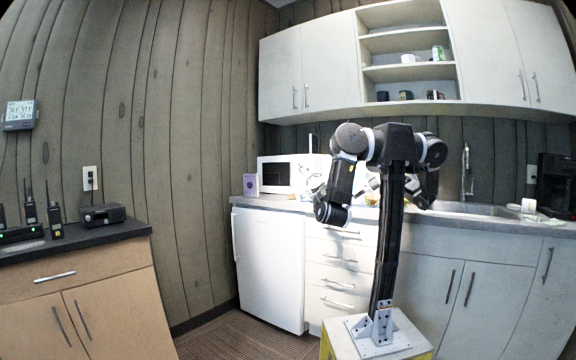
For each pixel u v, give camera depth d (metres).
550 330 0.502
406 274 0.984
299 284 1.314
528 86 0.660
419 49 1.191
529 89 0.661
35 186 0.645
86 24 0.660
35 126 0.602
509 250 0.683
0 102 0.400
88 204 0.890
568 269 0.475
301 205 1.236
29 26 0.383
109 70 0.863
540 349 0.521
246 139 1.749
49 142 0.681
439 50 0.945
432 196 0.784
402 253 0.989
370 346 0.709
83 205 0.867
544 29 0.460
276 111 1.620
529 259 0.619
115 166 0.996
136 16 0.880
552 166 0.625
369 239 1.079
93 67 0.784
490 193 1.123
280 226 1.338
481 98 0.852
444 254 0.870
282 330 1.490
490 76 0.790
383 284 0.739
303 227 1.278
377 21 1.240
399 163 0.670
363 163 1.450
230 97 1.573
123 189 1.046
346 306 1.144
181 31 1.149
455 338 0.837
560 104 0.548
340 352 0.708
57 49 0.582
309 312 1.348
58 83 0.651
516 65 0.672
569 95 0.489
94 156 0.894
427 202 0.796
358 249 1.119
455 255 0.840
